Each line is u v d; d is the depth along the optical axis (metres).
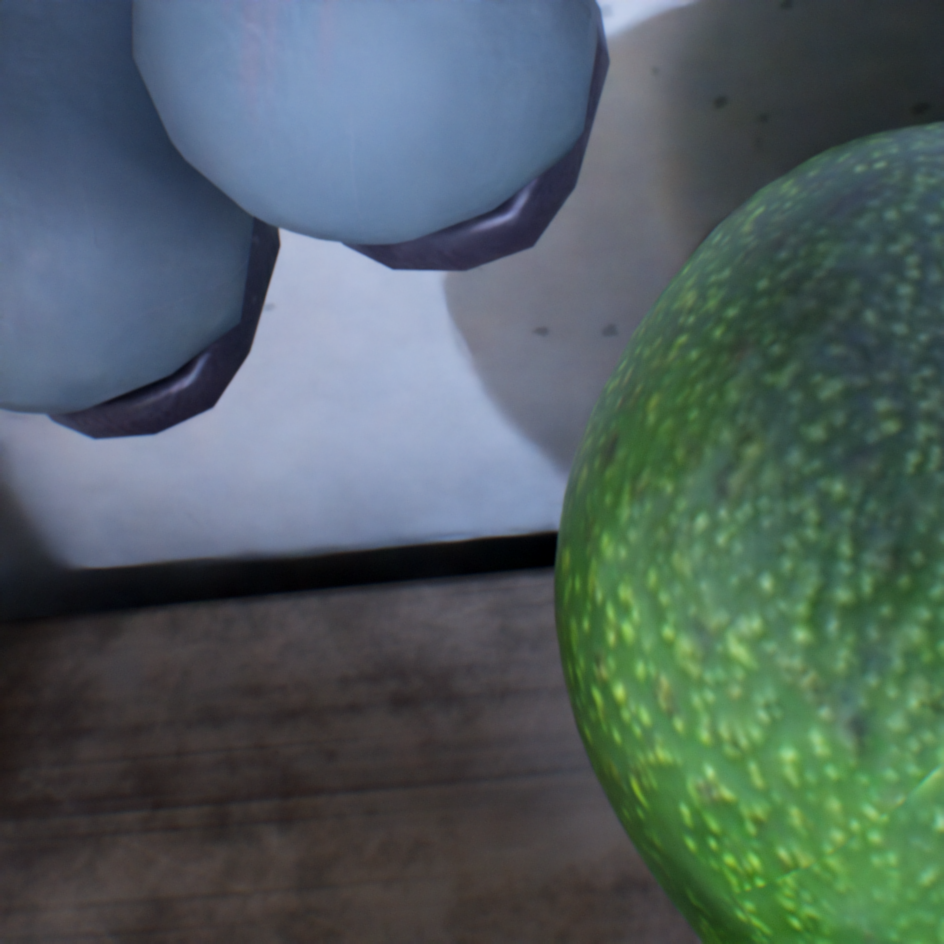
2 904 0.218
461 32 0.066
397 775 0.218
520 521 0.234
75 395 0.079
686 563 0.141
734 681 0.139
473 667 0.224
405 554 0.239
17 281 0.076
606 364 0.216
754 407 0.141
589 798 0.213
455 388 0.219
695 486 0.142
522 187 0.072
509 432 0.224
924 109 0.191
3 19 0.077
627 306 0.210
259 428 0.224
